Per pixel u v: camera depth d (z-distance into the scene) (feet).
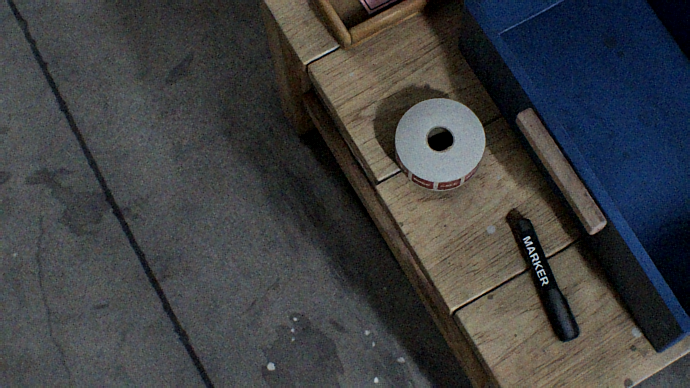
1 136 6.667
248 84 6.716
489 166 3.874
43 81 6.770
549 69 3.945
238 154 6.580
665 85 3.913
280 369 6.181
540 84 3.928
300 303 6.293
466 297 3.734
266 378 6.168
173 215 6.477
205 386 6.164
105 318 6.300
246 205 6.481
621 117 3.880
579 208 3.474
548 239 3.787
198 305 6.307
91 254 6.419
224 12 6.872
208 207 6.485
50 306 6.331
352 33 3.921
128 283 6.359
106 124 6.667
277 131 6.617
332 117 5.935
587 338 3.678
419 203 3.841
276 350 6.215
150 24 6.865
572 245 3.780
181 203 6.498
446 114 3.826
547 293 3.674
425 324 6.233
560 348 3.670
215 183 6.529
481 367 5.559
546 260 3.716
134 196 6.520
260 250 6.396
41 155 6.620
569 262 3.760
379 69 4.000
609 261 3.643
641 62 3.943
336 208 6.458
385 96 3.967
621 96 3.905
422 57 4.009
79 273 6.387
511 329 3.696
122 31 6.856
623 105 3.894
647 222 3.760
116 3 6.919
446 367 6.155
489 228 3.806
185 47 6.807
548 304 3.670
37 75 6.784
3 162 6.614
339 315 6.265
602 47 3.965
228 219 6.459
